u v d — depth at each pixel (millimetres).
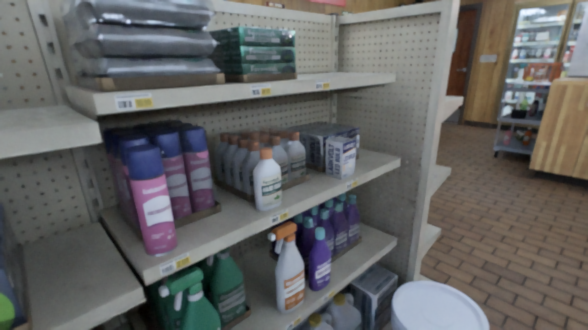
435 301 1114
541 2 4575
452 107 1131
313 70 1168
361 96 1231
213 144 943
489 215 2431
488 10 5074
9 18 581
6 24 580
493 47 5149
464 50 5535
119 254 623
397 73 1095
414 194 1167
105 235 693
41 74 630
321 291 939
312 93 1194
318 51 1162
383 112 1176
